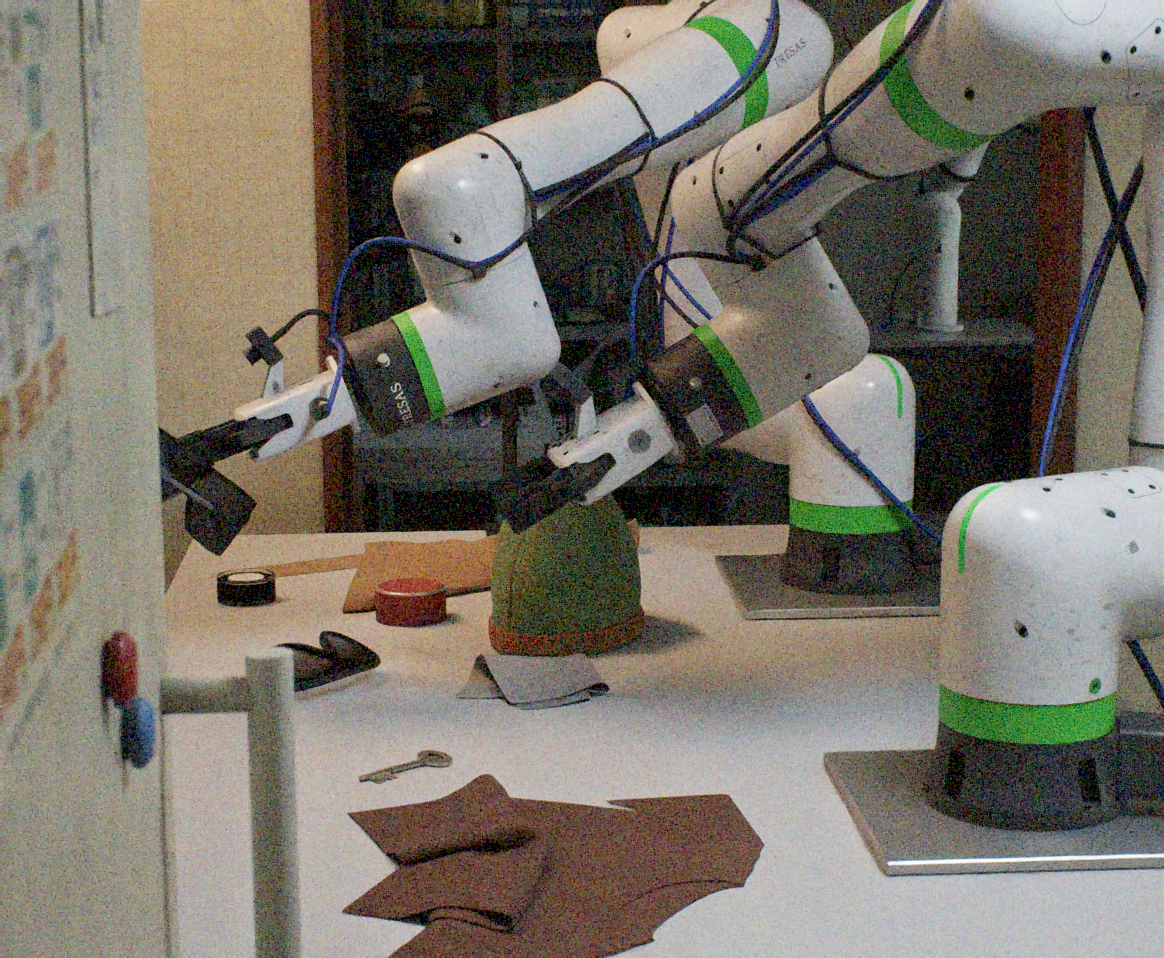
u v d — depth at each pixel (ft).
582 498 6.784
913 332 17.167
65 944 2.460
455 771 6.267
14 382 2.179
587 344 19.457
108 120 2.961
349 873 5.494
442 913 5.087
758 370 6.670
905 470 8.131
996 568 5.592
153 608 3.422
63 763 2.475
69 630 2.508
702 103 7.281
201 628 7.842
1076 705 5.638
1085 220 9.862
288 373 9.702
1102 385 10.005
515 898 5.177
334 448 9.752
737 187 6.488
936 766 5.843
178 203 9.533
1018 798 5.653
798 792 6.070
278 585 8.466
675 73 7.254
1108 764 5.730
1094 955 4.968
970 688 5.692
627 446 6.657
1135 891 5.342
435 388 6.873
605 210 19.257
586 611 7.439
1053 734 5.637
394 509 19.586
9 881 2.119
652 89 7.209
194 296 9.610
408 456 12.587
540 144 6.939
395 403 6.860
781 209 6.434
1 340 2.112
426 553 8.900
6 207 2.156
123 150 3.165
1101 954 4.973
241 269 9.605
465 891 5.220
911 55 5.676
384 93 18.927
